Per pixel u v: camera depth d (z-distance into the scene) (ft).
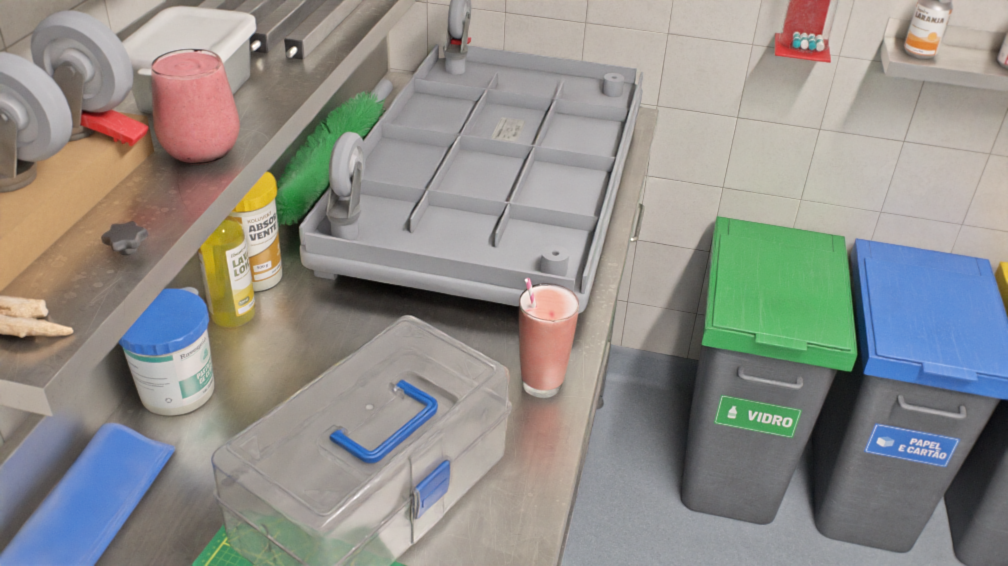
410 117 5.992
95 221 2.930
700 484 7.154
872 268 6.728
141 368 3.932
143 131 3.060
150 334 3.871
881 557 7.094
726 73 6.679
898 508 6.826
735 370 6.369
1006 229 6.881
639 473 7.667
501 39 6.917
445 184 5.358
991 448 6.659
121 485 3.753
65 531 3.539
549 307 4.069
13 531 3.559
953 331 6.189
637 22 6.609
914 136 6.632
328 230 4.939
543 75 6.579
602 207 5.031
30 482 3.613
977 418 6.145
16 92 2.616
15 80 2.563
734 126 6.899
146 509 3.702
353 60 4.073
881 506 6.854
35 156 2.708
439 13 6.909
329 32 4.166
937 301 6.446
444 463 3.471
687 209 7.397
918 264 6.839
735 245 6.887
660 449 7.889
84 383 3.859
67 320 2.547
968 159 6.637
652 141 6.445
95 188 2.990
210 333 4.561
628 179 5.900
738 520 7.323
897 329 6.181
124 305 2.635
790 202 7.156
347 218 4.751
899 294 6.492
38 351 2.443
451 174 5.449
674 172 7.233
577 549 7.041
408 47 7.127
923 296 6.485
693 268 7.707
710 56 6.633
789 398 6.413
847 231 7.189
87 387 3.885
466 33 6.464
